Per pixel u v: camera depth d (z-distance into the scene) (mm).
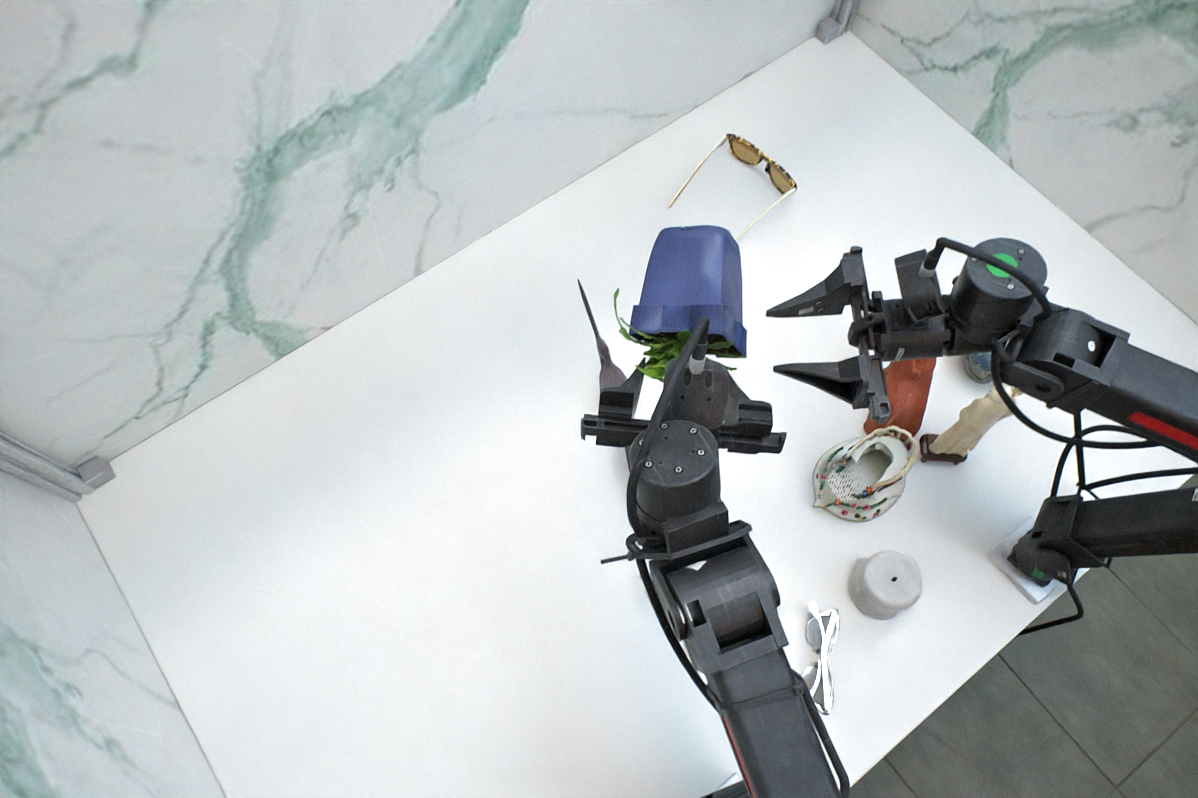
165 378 1049
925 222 1262
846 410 1137
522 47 995
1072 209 1255
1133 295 1211
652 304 743
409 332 1184
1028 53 1167
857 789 1611
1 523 872
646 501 561
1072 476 1100
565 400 1142
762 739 523
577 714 980
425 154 1032
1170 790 1612
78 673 822
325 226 1019
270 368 1161
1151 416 673
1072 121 1171
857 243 1247
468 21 912
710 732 972
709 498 558
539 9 965
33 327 862
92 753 756
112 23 679
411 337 1181
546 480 1096
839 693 990
